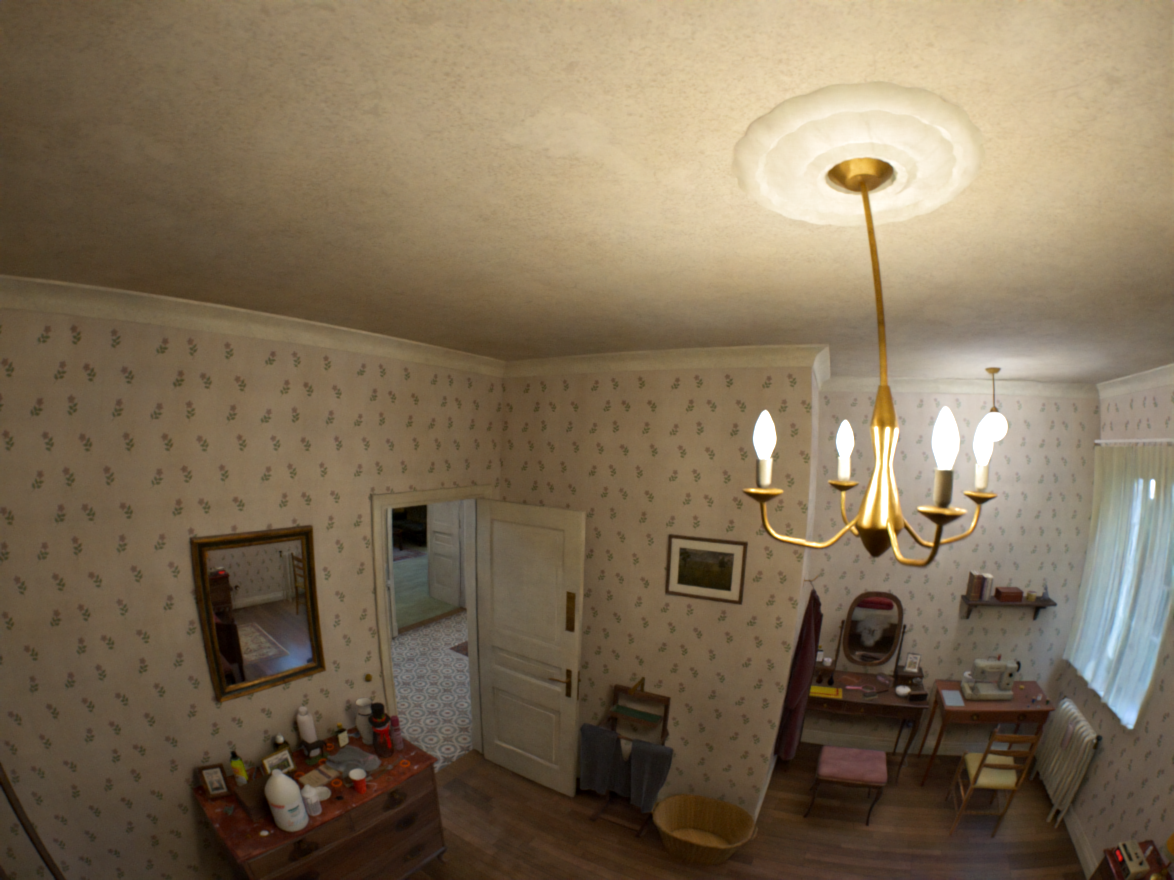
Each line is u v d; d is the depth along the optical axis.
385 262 1.280
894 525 0.627
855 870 1.690
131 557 1.282
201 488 1.578
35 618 0.875
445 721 3.606
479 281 1.495
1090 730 1.380
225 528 1.671
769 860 1.952
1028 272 0.868
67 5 0.156
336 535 2.189
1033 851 1.194
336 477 2.194
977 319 1.363
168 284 1.209
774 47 0.431
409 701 3.863
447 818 2.393
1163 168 0.268
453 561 6.597
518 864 2.042
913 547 2.883
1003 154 0.482
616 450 2.863
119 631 1.191
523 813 2.524
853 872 1.679
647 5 0.392
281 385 1.911
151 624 1.323
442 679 4.376
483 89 0.562
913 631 2.830
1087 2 0.137
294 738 1.847
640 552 2.772
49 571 0.961
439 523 6.766
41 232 0.611
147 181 0.607
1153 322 0.815
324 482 2.132
